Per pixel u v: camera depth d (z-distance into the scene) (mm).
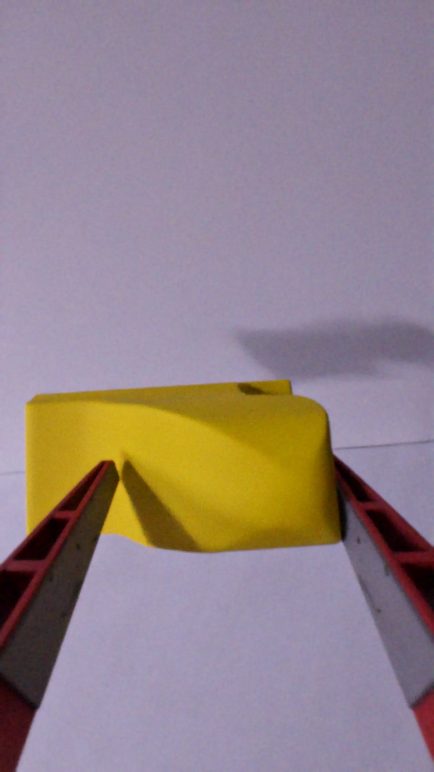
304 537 72
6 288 213
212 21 121
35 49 124
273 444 72
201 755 249
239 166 162
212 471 76
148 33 123
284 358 287
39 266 201
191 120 146
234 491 73
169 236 190
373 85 138
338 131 152
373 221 189
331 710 262
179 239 192
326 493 71
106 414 113
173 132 149
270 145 155
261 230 190
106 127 146
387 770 236
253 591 331
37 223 180
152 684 283
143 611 325
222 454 75
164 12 118
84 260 200
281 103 142
